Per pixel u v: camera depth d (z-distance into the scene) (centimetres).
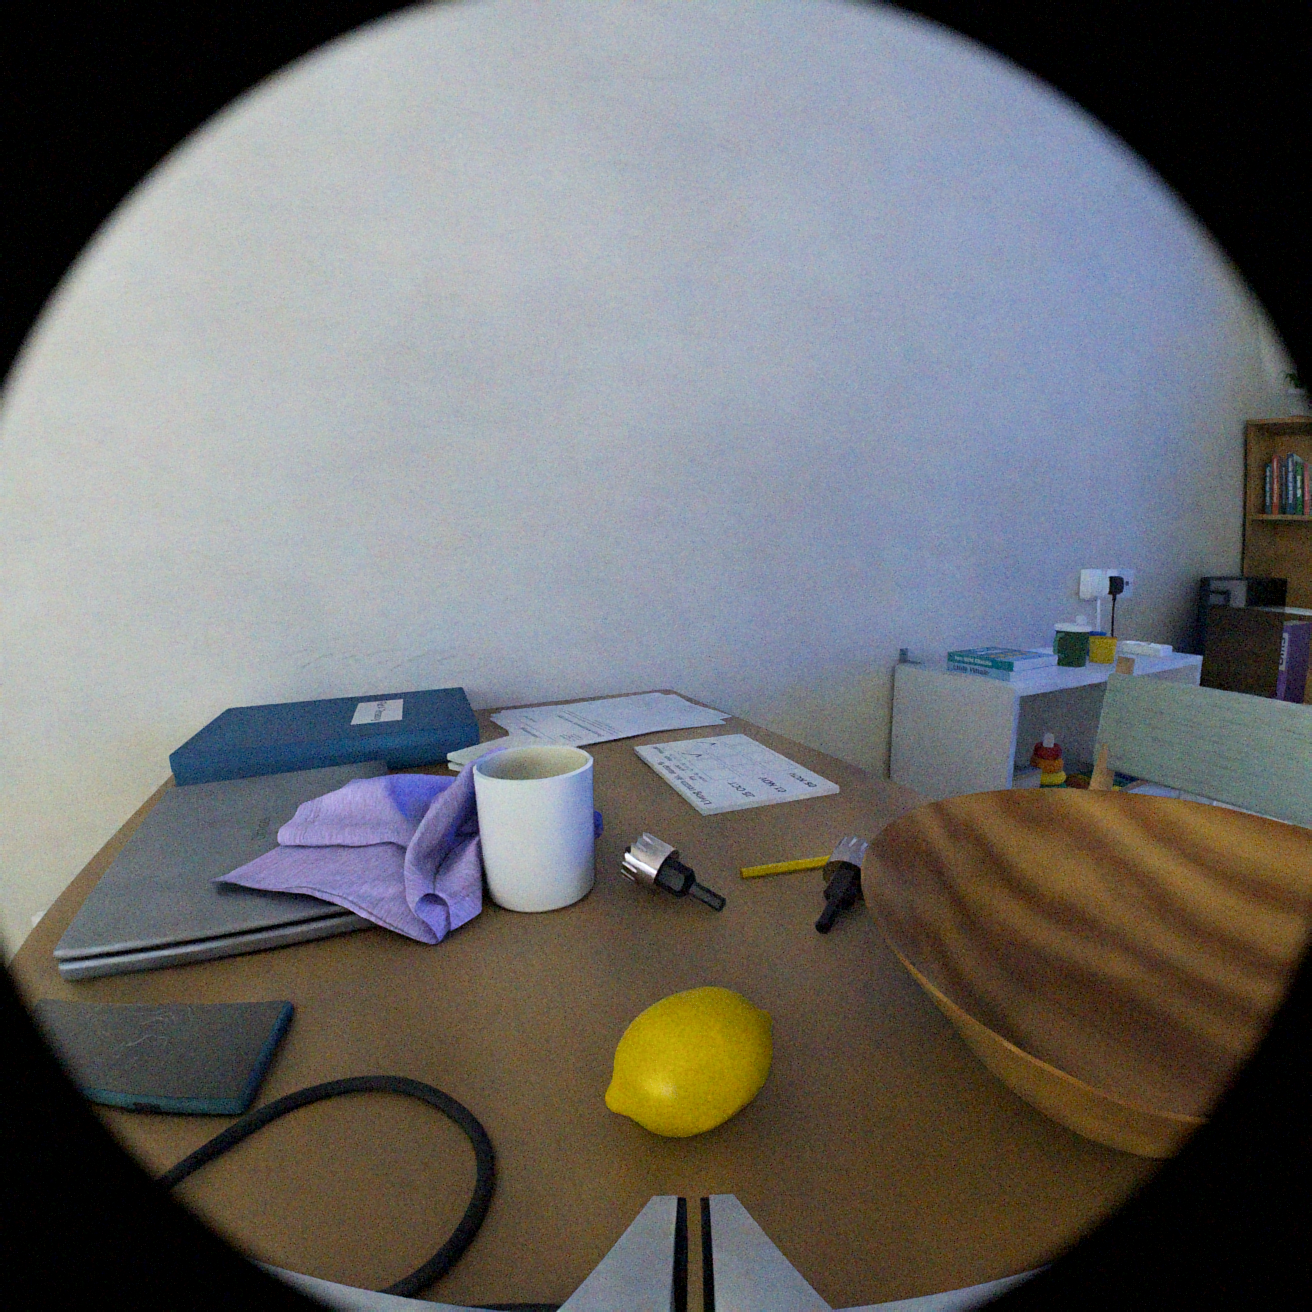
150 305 74.1
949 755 121.8
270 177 76.9
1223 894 30.0
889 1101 24.8
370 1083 25.5
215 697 86.1
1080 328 147.6
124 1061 24.3
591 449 102.7
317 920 37.0
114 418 75.0
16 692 74.5
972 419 135.8
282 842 44.4
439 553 95.8
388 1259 17.9
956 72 120.9
